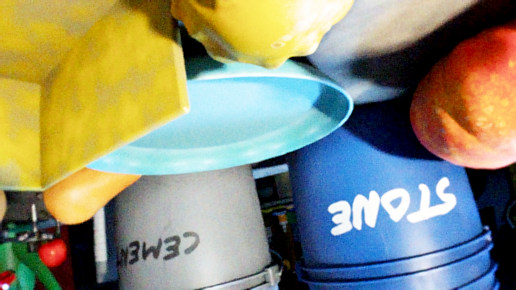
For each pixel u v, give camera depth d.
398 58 0.270
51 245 0.592
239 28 0.086
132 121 0.128
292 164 0.442
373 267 0.333
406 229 0.337
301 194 0.421
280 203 1.927
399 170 0.352
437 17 0.216
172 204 0.430
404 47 0.253
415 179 0.349
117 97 0.137
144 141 0.331
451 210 0.345
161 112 0.118
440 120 0.244
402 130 0.363
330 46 0.231
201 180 0.446
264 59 0.102
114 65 0.140
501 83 0.198
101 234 0.607
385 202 0.347
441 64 0.252
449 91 0.233
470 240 0.343
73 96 0.163
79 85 0.160
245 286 0.430
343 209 0.366
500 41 0.202
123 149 0.332
